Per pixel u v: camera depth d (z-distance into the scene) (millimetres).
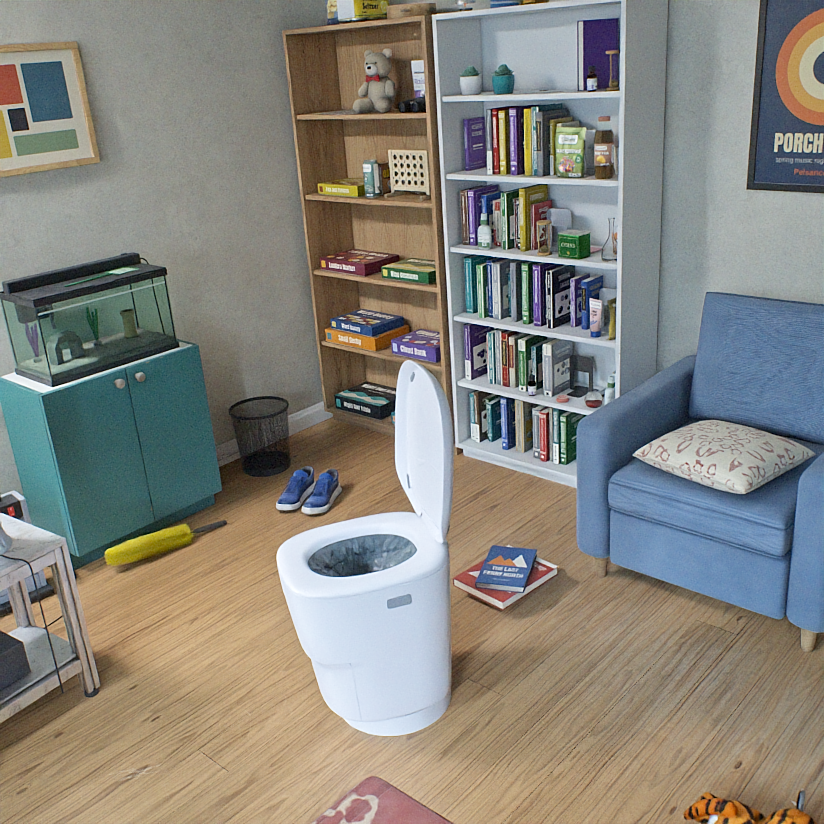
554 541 3278
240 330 4043
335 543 2454
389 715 2350
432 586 2259
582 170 3177
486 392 3913
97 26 3284
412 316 4276
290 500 3618
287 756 2351
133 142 3479
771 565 2543
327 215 4218
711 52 3009
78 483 3177
